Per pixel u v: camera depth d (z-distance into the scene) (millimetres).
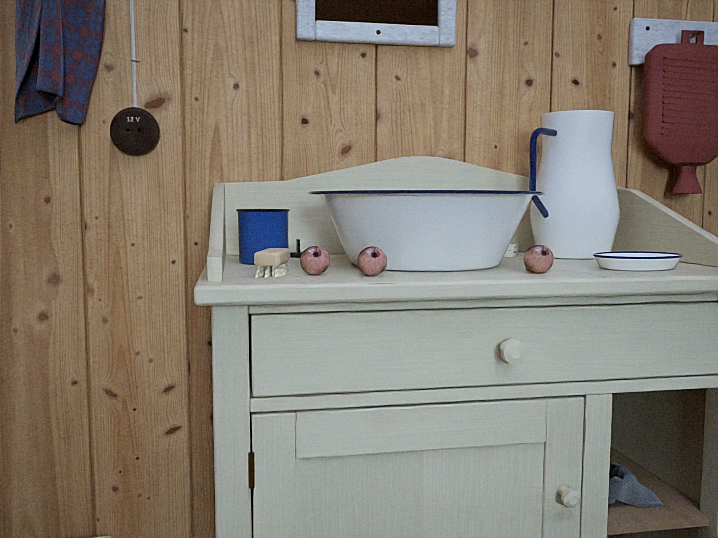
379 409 876
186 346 1264
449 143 1314
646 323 933
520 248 1329
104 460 1258
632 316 928
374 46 1271
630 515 1010
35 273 1202
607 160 1153
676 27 1353
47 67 1088
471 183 1298
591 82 1354
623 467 1089
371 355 866
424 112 1299
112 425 1252
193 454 1290
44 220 1196
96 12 1151
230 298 795
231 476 849
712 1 1384
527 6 1315
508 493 927
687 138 1321
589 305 923
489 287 852
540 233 1186
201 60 1217
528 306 913
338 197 957
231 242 1228
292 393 853
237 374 838
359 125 1279
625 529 982
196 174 1237
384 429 880
